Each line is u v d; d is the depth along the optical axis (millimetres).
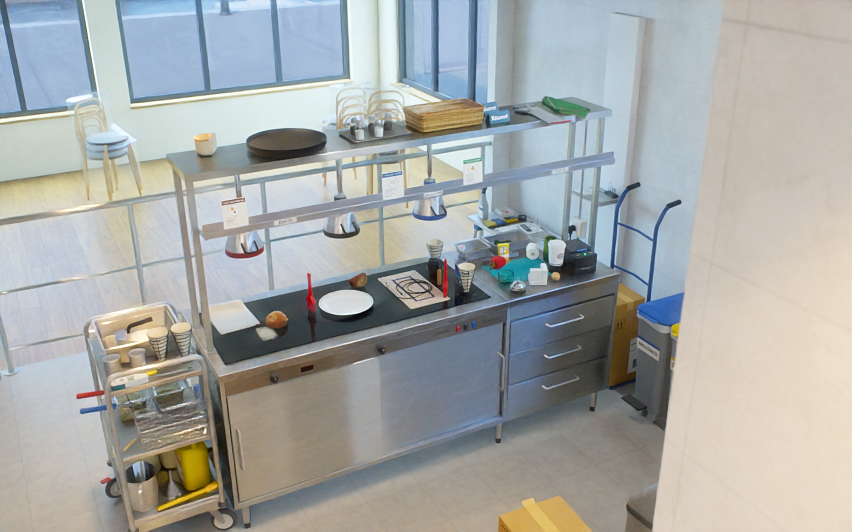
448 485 4395
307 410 3972
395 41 9971
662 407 4816
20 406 5071
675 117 4916
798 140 944
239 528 4112
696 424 1188
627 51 5081
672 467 1254
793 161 956
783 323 1015
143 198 5393
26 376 5376
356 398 4082
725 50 1010
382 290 4418
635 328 5136
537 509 3157
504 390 4529
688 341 1169
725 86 1021
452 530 4093
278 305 4269
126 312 4004
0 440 4766
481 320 4271
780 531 1087
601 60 5392
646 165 5216
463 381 4400
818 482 1016
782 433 1051
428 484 4403
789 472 1054
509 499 4294
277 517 4182
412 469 4515
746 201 1028
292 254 7092
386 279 4528
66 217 7890
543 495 4320
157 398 4049
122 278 6683
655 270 5336
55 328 5947
